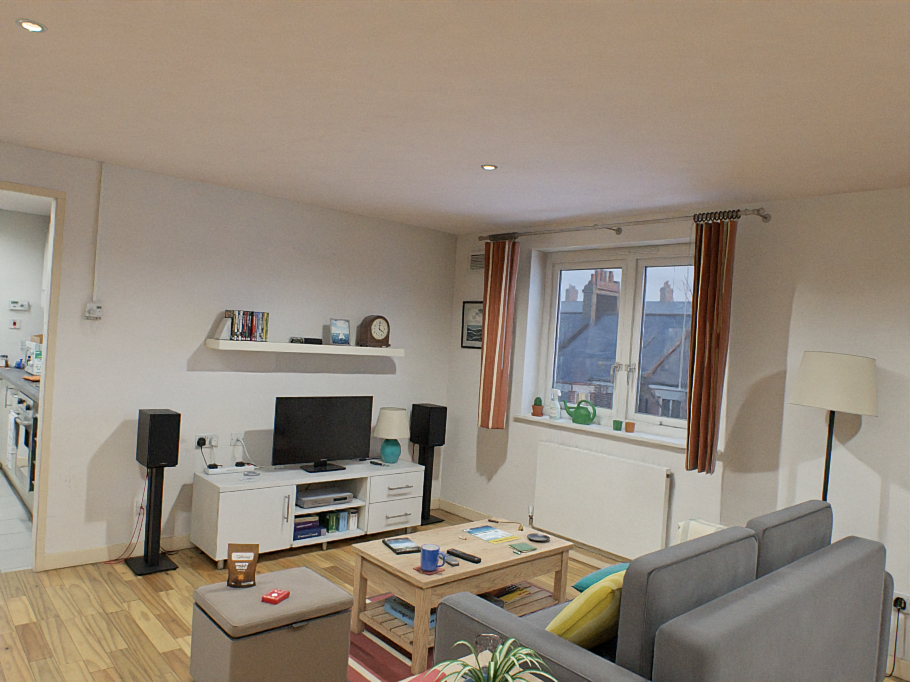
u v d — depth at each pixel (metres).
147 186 3.795
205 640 2.418
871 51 1.740
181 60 2.132
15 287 5.716
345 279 4.727
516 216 4.453
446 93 2.281
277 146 3.100
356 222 4.765
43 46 2.076
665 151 2.770
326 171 3.534
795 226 3.400
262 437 4.358
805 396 2.993
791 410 3.373
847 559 2.295
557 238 4.615
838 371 2.918
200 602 2.454
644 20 1.673
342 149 3.081
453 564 2.885
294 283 4.459
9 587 3.274
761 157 2.752
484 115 2.481
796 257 3.389
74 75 2.320
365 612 3.024
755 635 1.720
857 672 2.351
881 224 3.098
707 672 1.562
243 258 4.208
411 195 4.006
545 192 3.684
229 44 1.986
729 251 3.357
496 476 4.956
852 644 2.278
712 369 3.381
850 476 3.149
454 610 2.036
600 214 4.190
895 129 2.302
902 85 1.935
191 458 4.047
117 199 3.691
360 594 3.058
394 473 4.486
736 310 3.619
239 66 2.155
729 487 3.601
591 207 3.997
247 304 4.242
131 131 2.994
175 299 3.936
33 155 3.405
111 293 3.696
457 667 1.741
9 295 5.689
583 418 4.406
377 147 3.010
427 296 5.245
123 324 3.747
